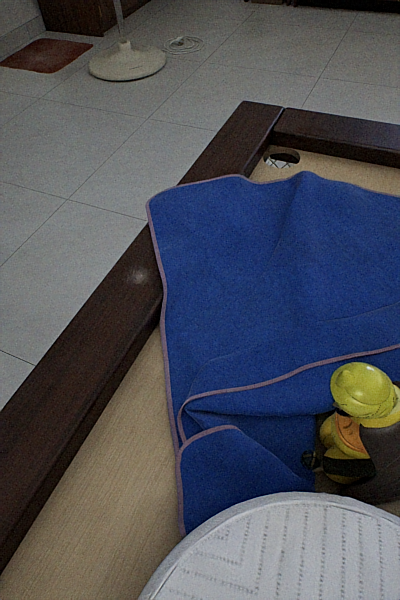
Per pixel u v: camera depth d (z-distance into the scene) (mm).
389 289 371
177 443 297
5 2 2352
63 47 2448
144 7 2799
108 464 293
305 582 171
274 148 525
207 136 1744
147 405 319
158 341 354
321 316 352
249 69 2114
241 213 441
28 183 1614
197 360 339
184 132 1775
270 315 359
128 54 2155
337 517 191
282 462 282
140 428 308
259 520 192
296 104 1864
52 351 330
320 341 330
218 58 2219
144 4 2826
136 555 257
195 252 392
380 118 1747
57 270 1311
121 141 1762
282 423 299
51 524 271
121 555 258
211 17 2604
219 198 433
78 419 293
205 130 1775
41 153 1743
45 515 275
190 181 457
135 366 341
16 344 1144
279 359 328
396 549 180
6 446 284
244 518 194
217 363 326
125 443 301
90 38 2512
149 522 268
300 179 455
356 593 167
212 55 2248
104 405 317
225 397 302
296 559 177
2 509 259
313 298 361
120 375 327
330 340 331
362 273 385
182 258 383
